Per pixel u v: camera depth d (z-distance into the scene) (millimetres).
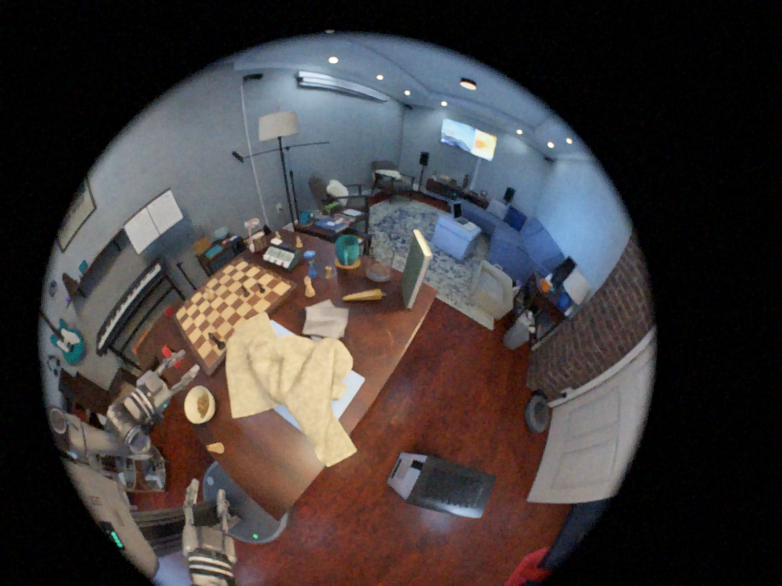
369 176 2694
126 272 737
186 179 768
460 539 621
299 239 728
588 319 548
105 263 489
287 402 399
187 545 70
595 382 506
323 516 796
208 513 427
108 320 621
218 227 1371
